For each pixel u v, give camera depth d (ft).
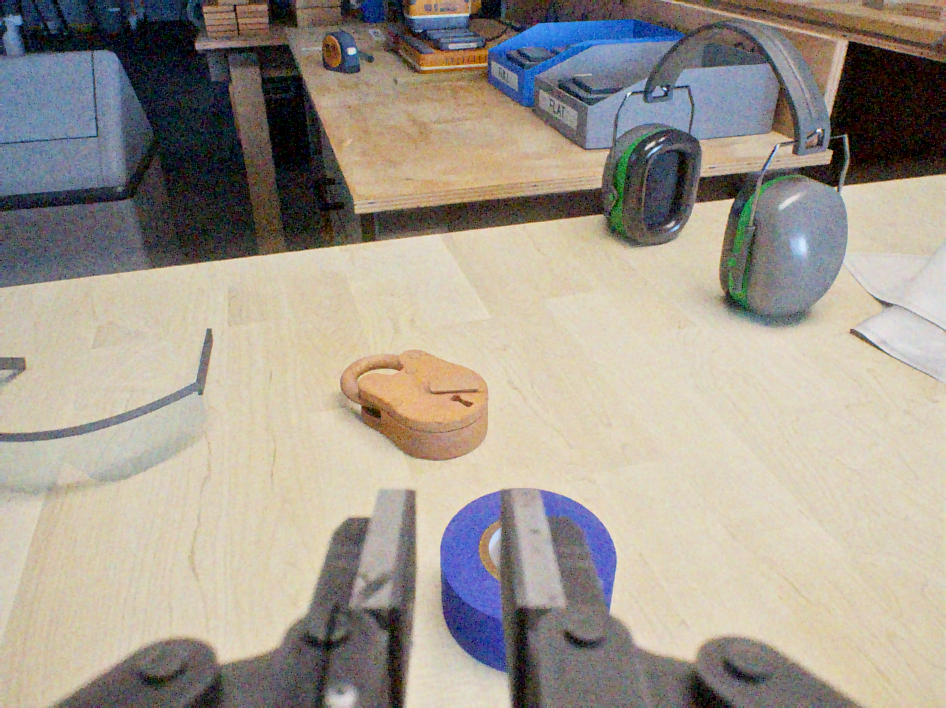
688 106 3.230
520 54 4.075
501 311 1.934
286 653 0.276
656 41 3.884
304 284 2.077
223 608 1.124
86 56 4.589
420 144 3.302
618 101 3.124
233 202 10.011
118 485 1.363
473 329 1.854
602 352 1.756
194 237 8.972
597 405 1.573
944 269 1.894
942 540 1.233
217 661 0.271
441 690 1.005
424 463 1.414
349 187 2.810
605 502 1.319
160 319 1.908
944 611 1.108
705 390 1.618
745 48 3.571
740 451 1.438
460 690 1.005
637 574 1.177
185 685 0.259
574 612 0.302
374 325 1.874
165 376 1.677
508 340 1.807
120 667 0.267
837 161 5.457
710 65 3.797
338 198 3.939
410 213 2.894
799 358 1.728
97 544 1.237
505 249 2.277
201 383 1.426
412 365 1.532
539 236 2.364
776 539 1.239
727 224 1.825
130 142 4.752
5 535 1.254
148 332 1.850
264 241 7.834
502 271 2.142
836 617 1.102
